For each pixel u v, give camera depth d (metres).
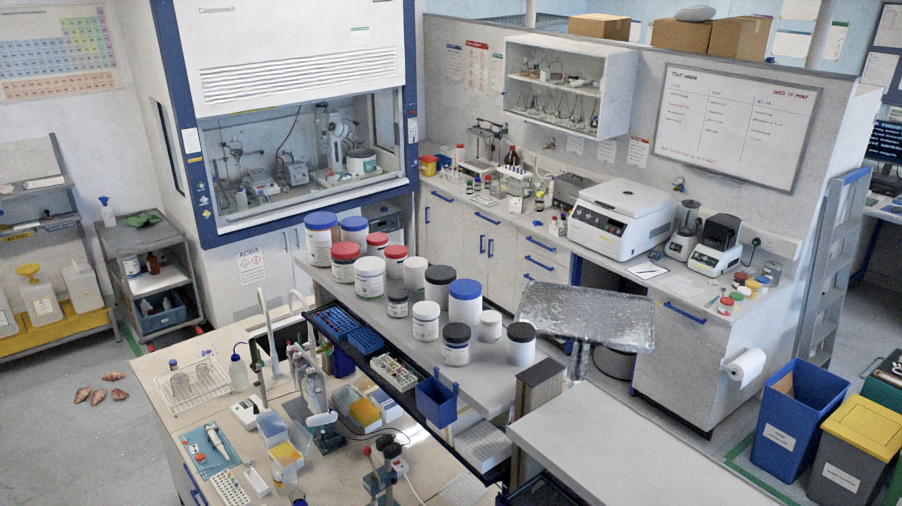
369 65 4.509
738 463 3.604
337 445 2.468
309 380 2.433
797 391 3.628
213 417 2.632
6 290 4.326
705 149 3.863
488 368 1.888
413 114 4.896
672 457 1.572
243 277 4.535
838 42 5.136
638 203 3.853
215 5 3.703
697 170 3.894
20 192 3.967
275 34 3.987
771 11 5.464
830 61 5.221
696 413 3.680
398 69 4.662
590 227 3.934
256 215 4.355
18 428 3.847
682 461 1.560
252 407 2.620
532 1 4.921
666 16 6.232
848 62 5.123
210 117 3.958
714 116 3.757
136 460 3.613
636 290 4.566
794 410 3.277
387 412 2.577
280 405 2.699
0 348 4.176
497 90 5.175
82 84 4.181
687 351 3.600
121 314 4.898
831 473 3.230
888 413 3.251
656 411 3.988
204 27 3.708
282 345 3.394
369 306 2.198
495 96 5.216
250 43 3.909
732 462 3.610
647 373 3.888
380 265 2.201
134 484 3.458
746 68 3.542
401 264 2.343
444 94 5.742
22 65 3.944
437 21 5.522
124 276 4.105
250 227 4.388
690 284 3.629
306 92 4.263
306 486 2.307
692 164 3.955
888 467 3.146
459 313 2.059
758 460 3.563
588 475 1.518
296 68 4.163
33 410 3.990
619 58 3.936
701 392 3.607
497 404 1.744
